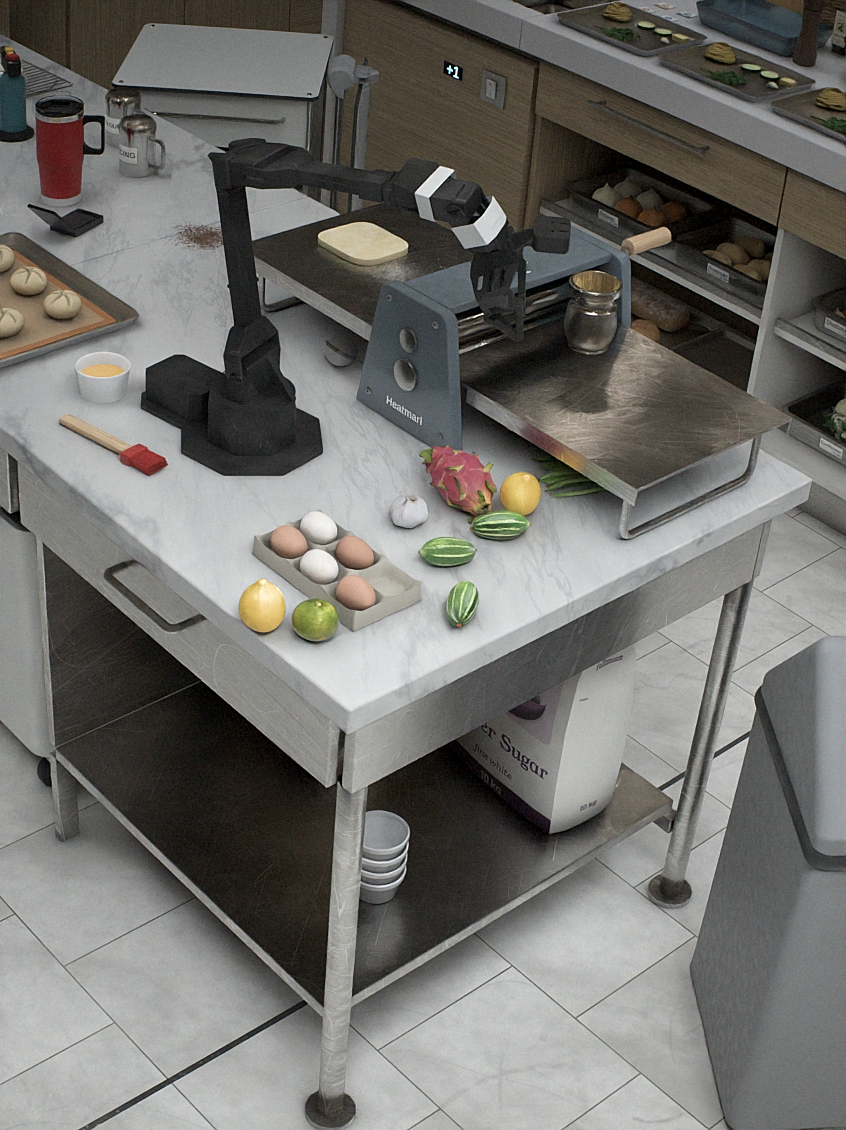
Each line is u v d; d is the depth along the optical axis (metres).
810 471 4.112
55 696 2.961
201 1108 2.707
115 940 2.975
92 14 5.510
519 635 2.314
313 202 3.323
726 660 2.831
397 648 2.247
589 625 2.480
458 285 2.589
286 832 2.901
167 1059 2.779
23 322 2.805
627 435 2.483
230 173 2.346
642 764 3.446
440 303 2.540
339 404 2.722
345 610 2.266
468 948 3.026
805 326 4.091
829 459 4.164
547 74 4.256
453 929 2.755
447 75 4.521
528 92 4.327
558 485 2.566
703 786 2.993
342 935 2.455
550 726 2.818
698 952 2.950
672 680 3.665
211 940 2.995
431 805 2.980
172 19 5.732
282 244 2.889
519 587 2.372
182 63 3.914
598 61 4.076
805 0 4.026
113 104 3.425
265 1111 2.713
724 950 2.792
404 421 2.662
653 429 2.502
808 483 2.652
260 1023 2.856
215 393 2.559
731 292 4.152
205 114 3.839
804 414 4.283
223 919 2.755
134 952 2.957
